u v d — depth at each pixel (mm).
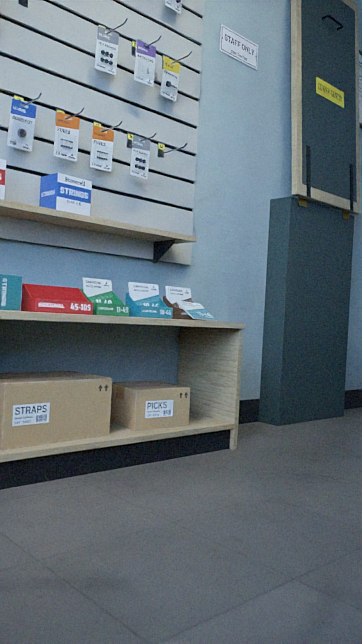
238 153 2194
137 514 1172
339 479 1521
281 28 2342
